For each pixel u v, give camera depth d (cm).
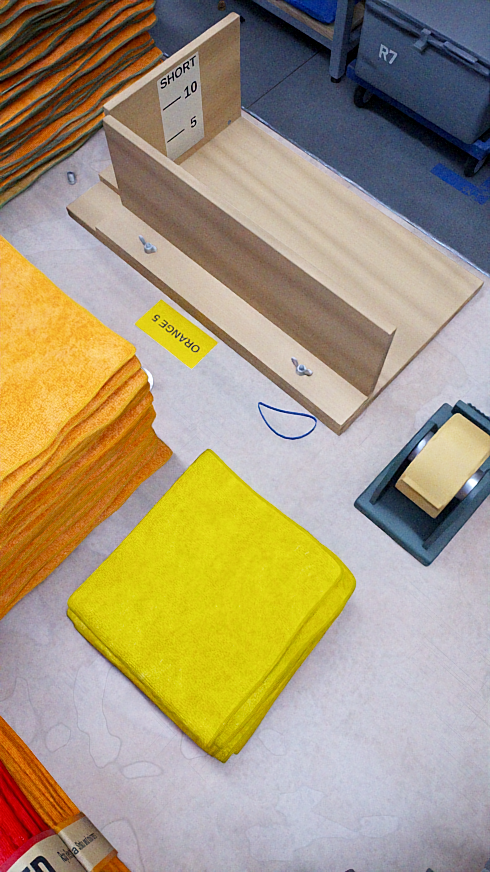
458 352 85.5
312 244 90.0
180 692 59.9
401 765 67.0
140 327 87.0
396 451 80.2
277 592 63.8
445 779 66.5
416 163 218.3
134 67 98.7
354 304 68.4
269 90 231.6
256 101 229.6
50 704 69.3
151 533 66.0
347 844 64.4
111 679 70.3
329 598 63.9
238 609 62.9
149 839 64.6
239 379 84.1
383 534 76.2
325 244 90.0
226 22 84.9
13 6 78.3
